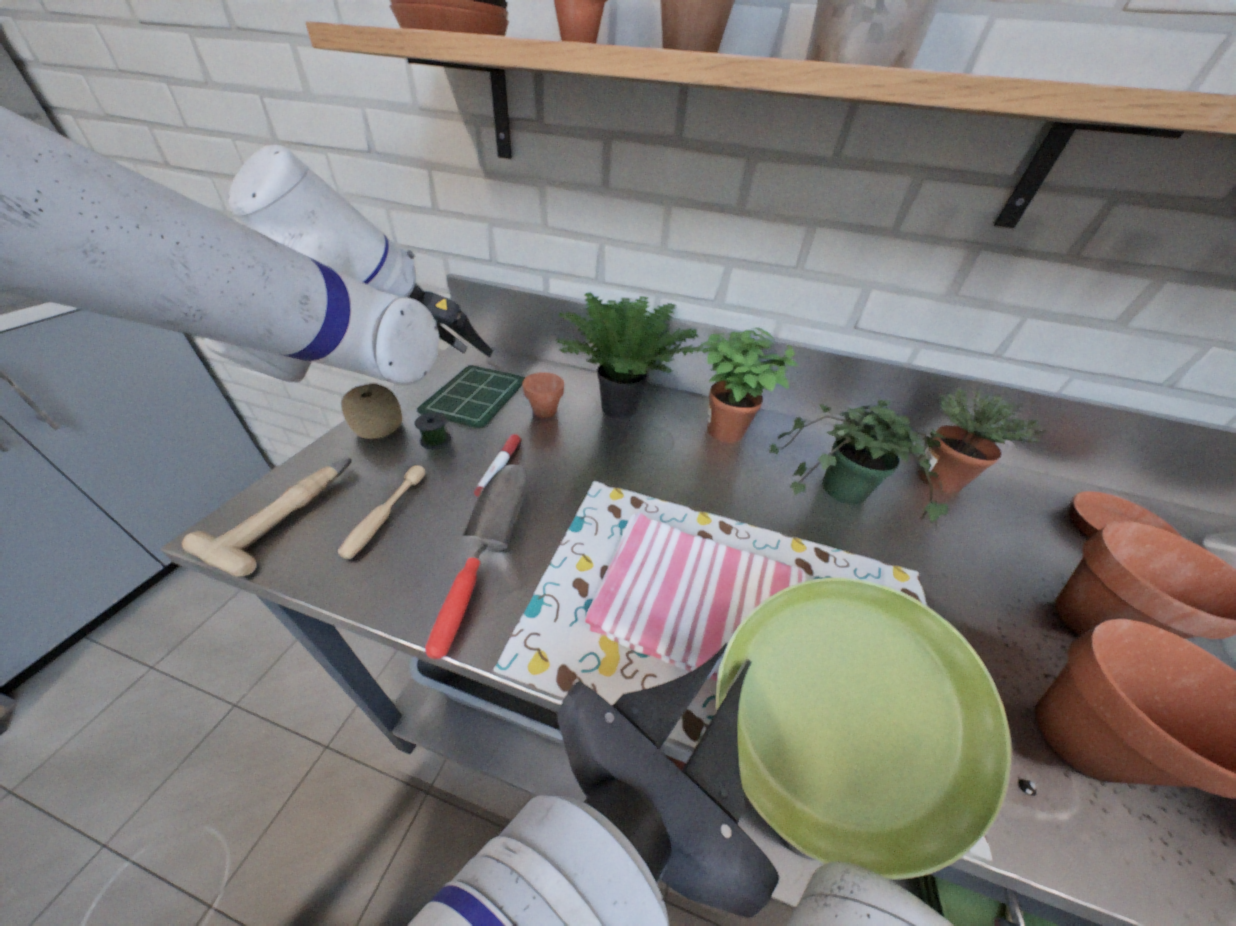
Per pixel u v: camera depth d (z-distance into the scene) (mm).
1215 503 692
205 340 485
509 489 594
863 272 663
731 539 580
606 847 185
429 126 723
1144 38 453
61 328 1022
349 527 552
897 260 640
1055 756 411
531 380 747
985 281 623
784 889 836
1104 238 557
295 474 614
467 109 688
